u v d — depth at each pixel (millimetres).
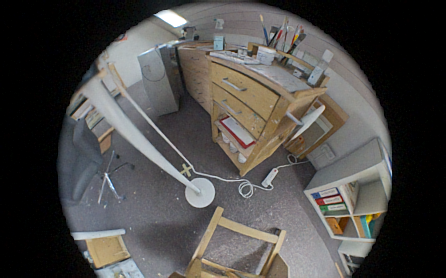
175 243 680
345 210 528
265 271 528
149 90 823
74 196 280
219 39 367
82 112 994
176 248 664
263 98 297
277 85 221
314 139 782
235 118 528
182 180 422
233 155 924
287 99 224
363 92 223
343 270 448
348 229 530
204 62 599
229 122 734
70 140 281
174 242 683
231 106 472
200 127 1127
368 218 286
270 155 1017
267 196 875
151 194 820
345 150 590
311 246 675
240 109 433
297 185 924
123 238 613
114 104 83
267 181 857
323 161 874
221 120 739
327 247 646
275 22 280
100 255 281
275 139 744
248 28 490
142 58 481
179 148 1012
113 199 746
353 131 452
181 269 588
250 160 628
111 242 476
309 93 217
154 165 928
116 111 91
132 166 857
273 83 224
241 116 458
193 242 699
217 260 649
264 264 582
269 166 987
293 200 864
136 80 1762
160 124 1136
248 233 656
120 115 100
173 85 1020
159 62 595
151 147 197
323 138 715
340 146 625
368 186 406
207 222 772
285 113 271
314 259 610
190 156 984
